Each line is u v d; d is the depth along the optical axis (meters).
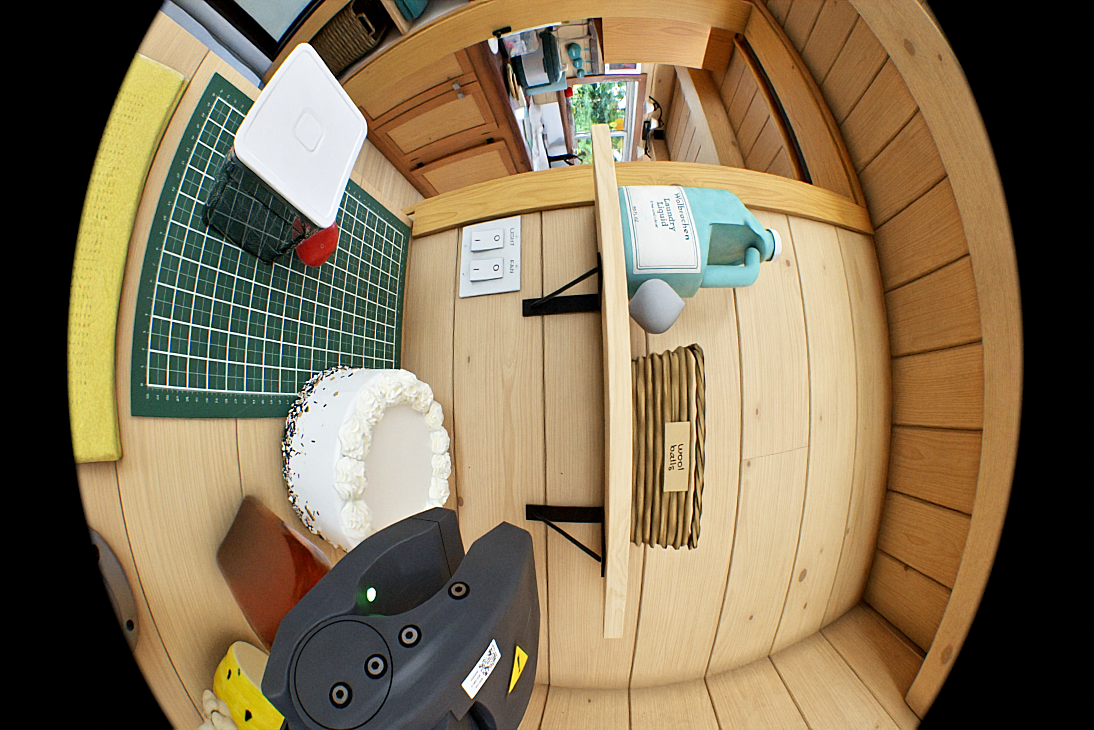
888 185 0.205
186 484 0.082
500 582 0.086
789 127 0.510
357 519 0.201
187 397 0.096
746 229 0.274
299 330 0.254
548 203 0.439
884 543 0.213
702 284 0.296
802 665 0.214
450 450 0.456
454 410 0.459
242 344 0.170
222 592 0.088
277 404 0.217
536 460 0.426
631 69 1.393
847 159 0.306
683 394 0.254
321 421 0.219
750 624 0.317
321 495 0.197
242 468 0.158
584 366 0.422
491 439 0.442
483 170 1.657
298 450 0.212
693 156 1.449
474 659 0.058
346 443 0.209
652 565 0.374
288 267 0.231
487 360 0.454
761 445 0.353
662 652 0.350
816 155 0.399
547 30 1.083
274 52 0.387
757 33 0.432
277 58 0.397
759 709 0.191
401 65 0.706
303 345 0.261
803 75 0.339
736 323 0.380
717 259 0.331
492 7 0.571
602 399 0.413
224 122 0.093
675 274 0.285
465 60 0.889
